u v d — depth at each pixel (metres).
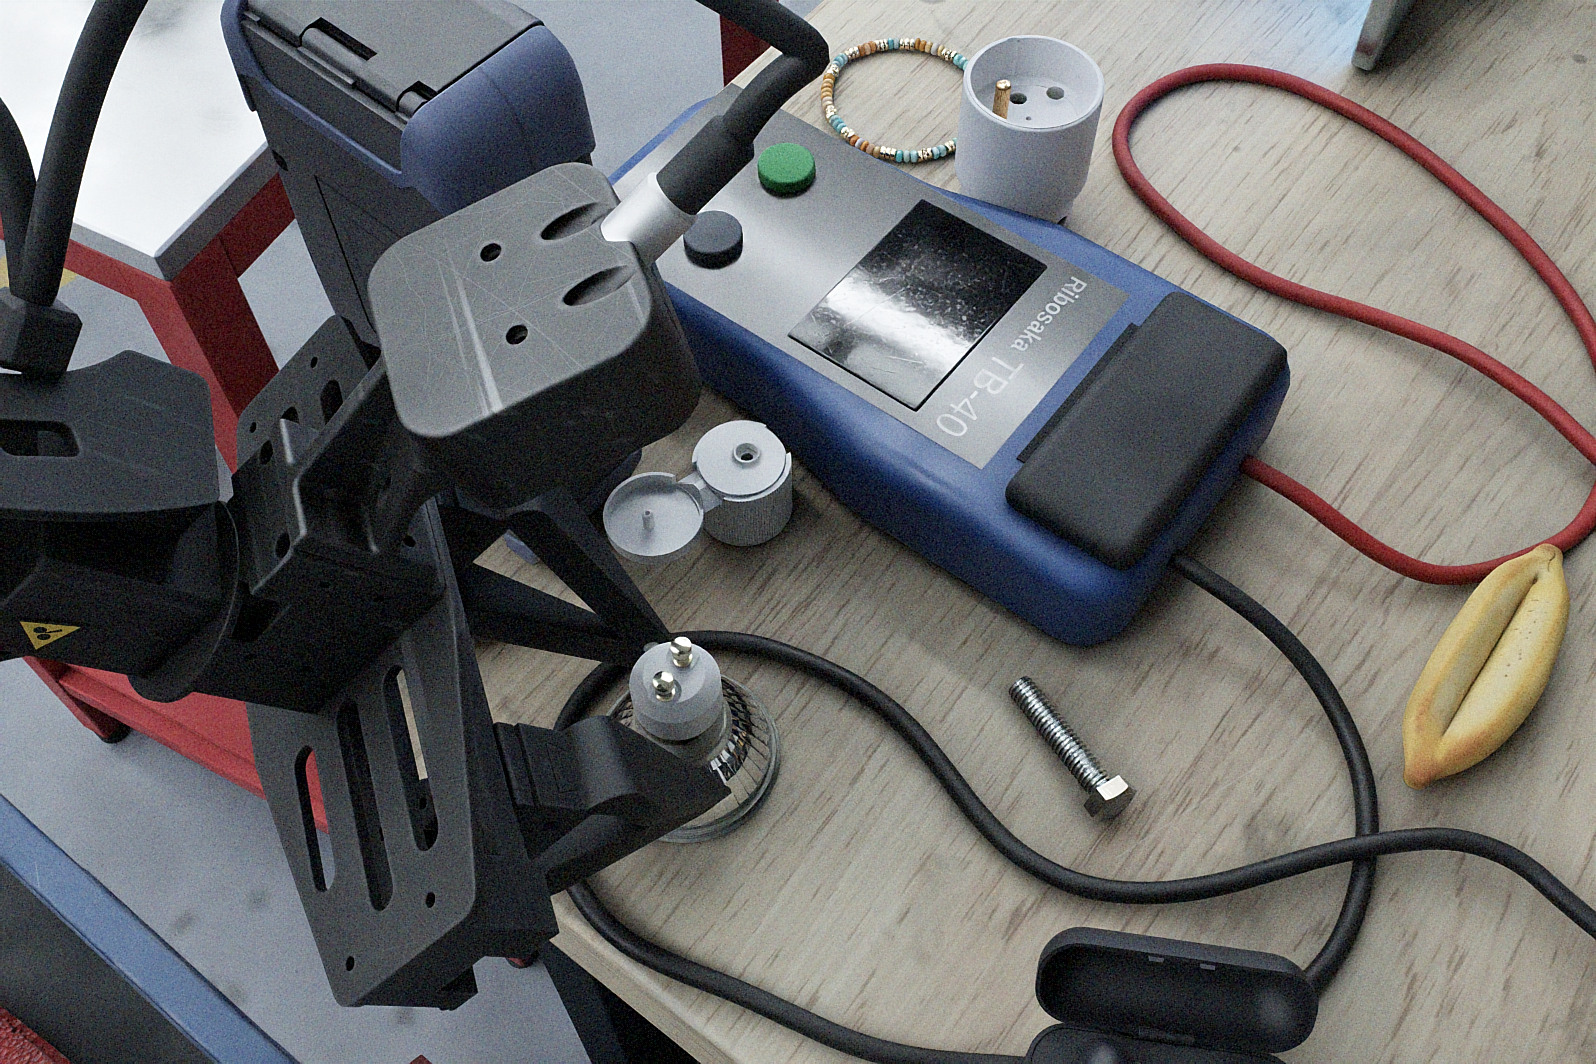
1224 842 0.403
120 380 0.277
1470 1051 0.374
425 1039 1.262
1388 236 0.516
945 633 0.436
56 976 0.446
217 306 0.602
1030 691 0.418
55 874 0.427
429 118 0.309
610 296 0.256
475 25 0.322
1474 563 0.447
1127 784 0.398
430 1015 1.272
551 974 0.753
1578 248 0.512
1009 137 0.470
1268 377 0.431
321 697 0.314
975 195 0.498
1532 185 0.528
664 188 0.257
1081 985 0.351
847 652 0.434
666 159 0.487
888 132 0.544
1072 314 0.452
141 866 1.343
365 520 0.287
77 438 0.263
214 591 0.285
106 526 0.274
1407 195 0.526
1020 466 0.423
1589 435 0.458
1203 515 0.438
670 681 0.369
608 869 0.400
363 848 0.298
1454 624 0.419
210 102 0.603
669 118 1.836
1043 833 0.404
